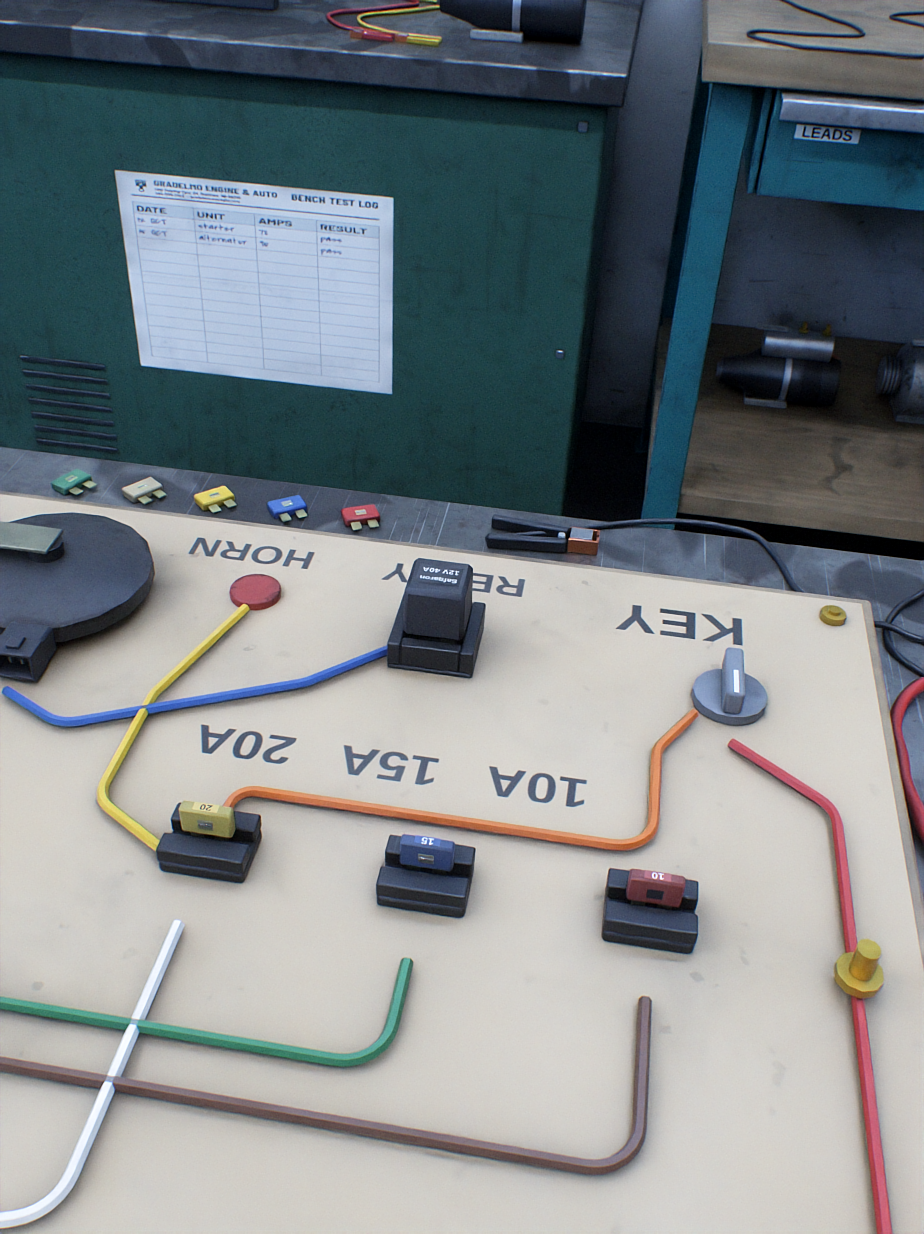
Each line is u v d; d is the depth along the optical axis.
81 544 0.551
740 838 0.460
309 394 1.868
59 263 1.800
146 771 0.474
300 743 0.490
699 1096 0.375
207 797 0.465
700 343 1.651
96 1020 0.381
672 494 1.802
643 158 2.185
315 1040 0.385
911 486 1.849
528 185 1.620
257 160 1.658
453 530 0.649
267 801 0.464
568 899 0.433
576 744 0.496
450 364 1.799
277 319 1.799
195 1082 0.372
